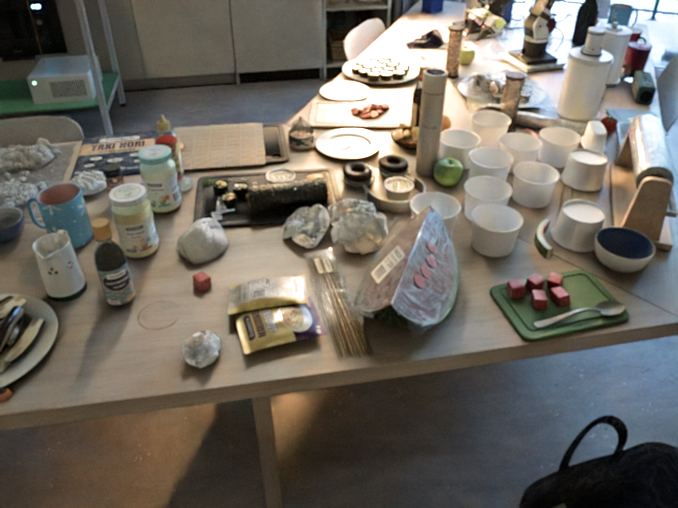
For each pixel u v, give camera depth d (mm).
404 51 2450
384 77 2150
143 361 1083
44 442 1824
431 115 1518
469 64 2334
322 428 1880
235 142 1757
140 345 1115
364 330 1151
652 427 1881
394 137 1750
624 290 1249
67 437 1841
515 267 1309
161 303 1209
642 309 1201
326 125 1852
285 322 1121
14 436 1840
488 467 1769
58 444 1820
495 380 2040
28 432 1853
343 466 1771
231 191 1541
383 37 2598
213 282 1263
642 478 1057
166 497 1684
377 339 1132
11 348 1069
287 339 1102
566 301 1190
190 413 1922
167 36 3842
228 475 1744
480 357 1118
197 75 4093
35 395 1017
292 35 3988
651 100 2015
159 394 1023
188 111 3805
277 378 1054
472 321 1172
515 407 1948
